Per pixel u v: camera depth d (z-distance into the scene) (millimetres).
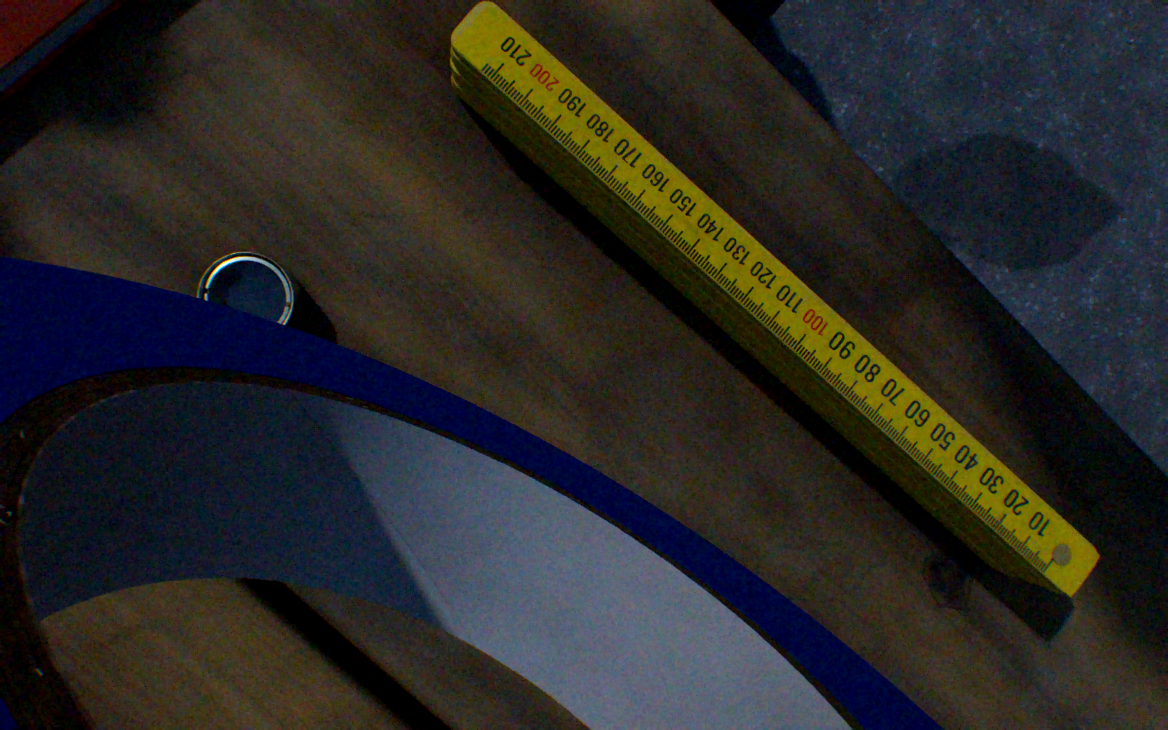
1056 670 273
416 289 243
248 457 87
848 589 262
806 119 262
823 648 104
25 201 227
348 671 242
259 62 237
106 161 230
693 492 255
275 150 237
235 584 235
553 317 249
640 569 105
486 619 108
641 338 253
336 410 93
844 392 226
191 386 75
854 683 98
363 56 241
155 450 75
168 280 232
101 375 67
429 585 107
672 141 255
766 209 259
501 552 107
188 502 84
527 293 248
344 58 240
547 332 248
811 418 261
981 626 269
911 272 266
